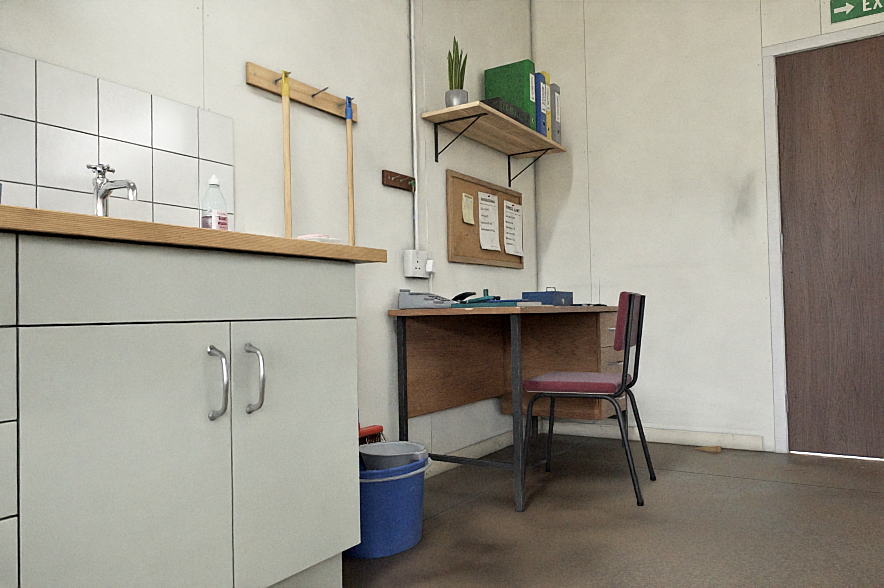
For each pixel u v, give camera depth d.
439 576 1.818
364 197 2.608
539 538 2.106
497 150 3.594
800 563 1.855
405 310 2.637
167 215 1.849
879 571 1.787
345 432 1.623
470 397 3.133
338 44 2.504
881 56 3.072
